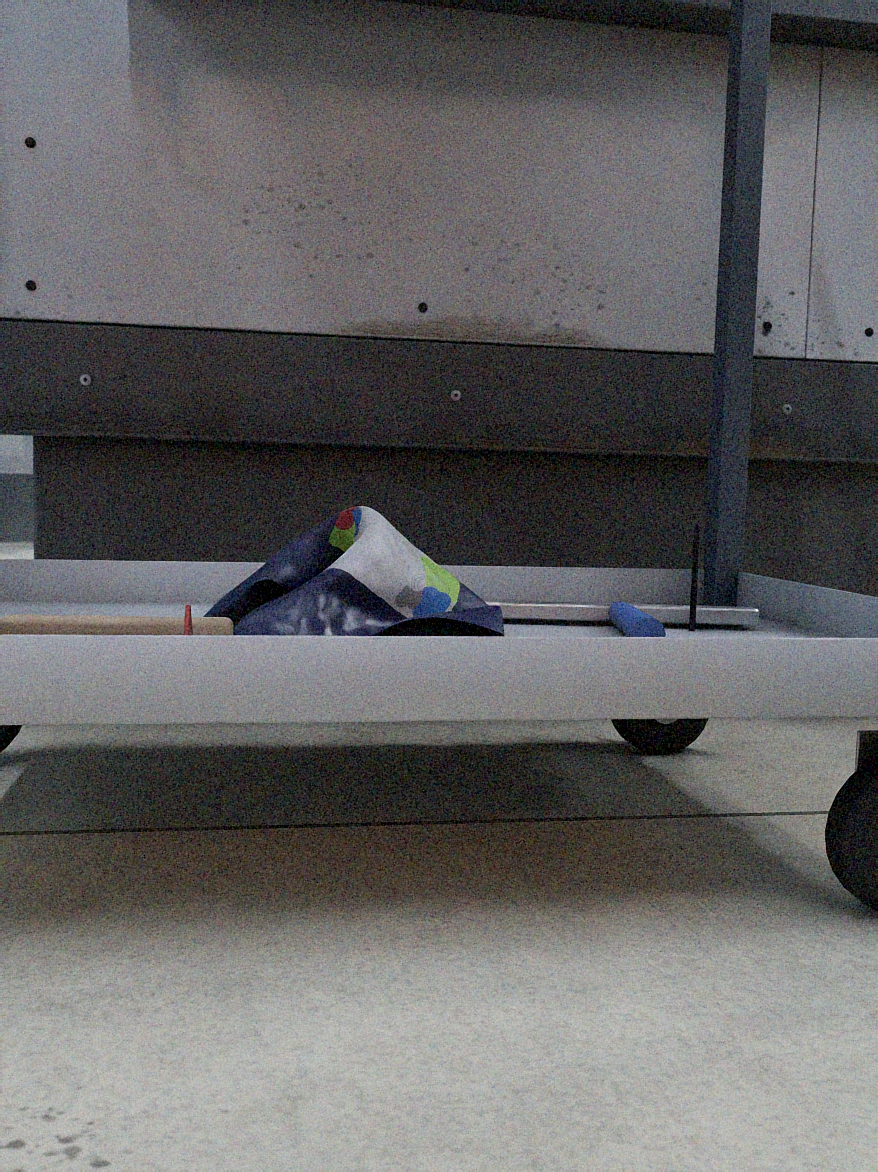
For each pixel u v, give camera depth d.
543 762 1.057
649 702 0.606
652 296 1.283
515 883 0.732
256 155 1.193
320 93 1.199
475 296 1.248
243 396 1.214
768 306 1.308
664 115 1.266
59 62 1.151
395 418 1.245
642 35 1.253
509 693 0.591
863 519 1.386
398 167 1.220
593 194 1.260
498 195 1.242
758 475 1.357
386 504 1.282
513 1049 0.516
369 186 1.217
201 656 0.562
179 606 1.046
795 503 1.369
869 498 1.385
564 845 0.813
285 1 1.184
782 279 1.308
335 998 0.562
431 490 1.290
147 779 0.959
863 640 0.624
